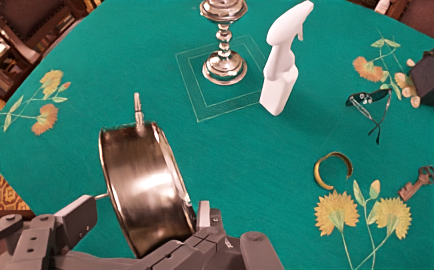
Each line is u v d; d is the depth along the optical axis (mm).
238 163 445
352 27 613
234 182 428
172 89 540
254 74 544
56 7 1070
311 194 404
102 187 439
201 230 95
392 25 617
